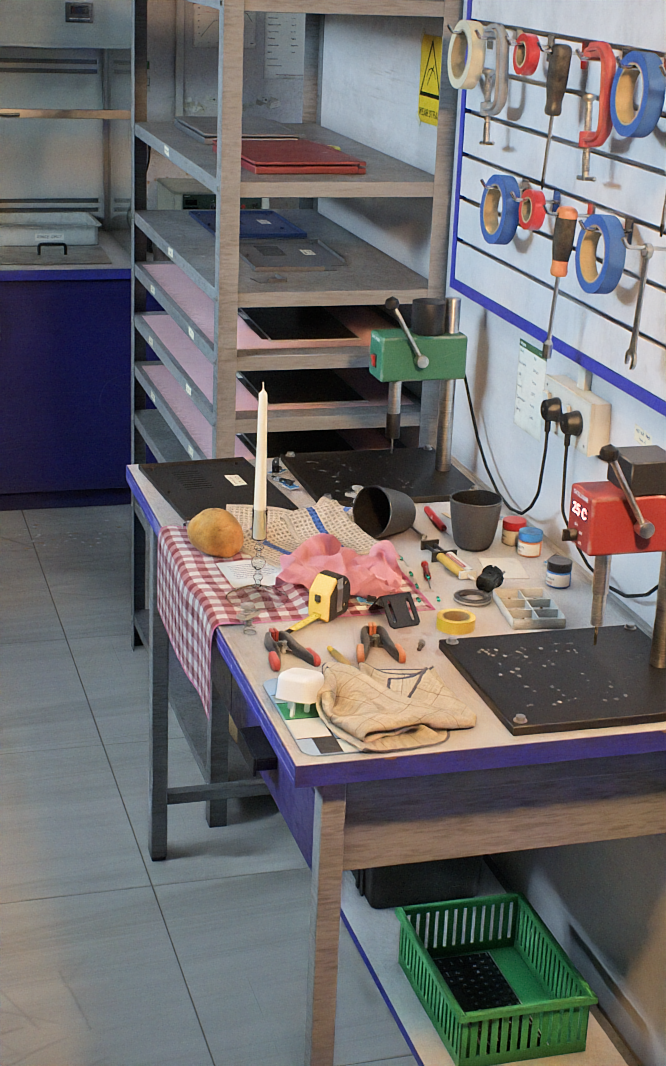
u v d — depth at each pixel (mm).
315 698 2131
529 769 2141
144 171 3925
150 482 3005
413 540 2778
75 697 4020
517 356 2900
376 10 3011
